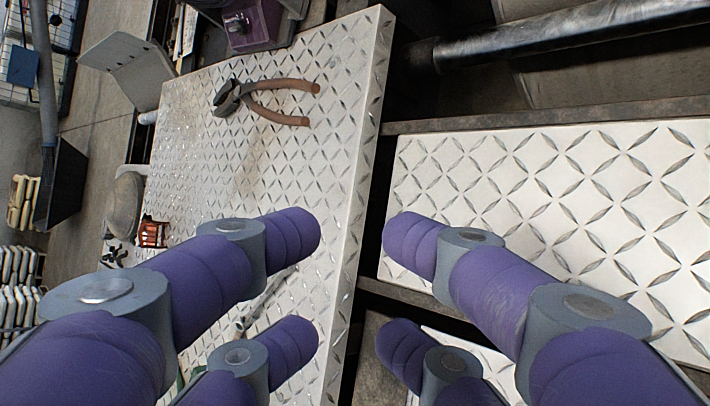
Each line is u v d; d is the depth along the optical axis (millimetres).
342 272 640
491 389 115
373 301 802
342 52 699
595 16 542
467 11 1753
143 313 68
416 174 626
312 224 129
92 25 7334
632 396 52
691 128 399
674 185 403
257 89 860
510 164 523
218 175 960
